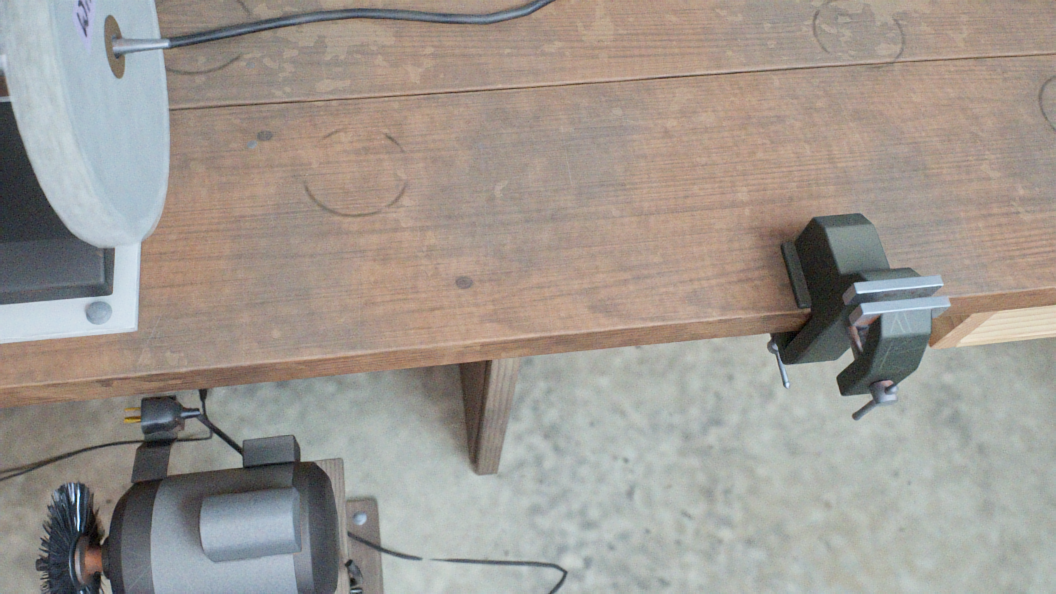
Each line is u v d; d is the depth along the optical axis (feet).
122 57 1.597
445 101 2.094
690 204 2.017
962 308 2.026
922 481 5.281
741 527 5.108
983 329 2.301
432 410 5.284
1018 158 2.122
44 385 1.766
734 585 4.974
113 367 1.782
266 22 2.128
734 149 2.085
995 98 2.193
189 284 1.865
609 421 5.319
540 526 5.043
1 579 4.759
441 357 1.900
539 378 5.405
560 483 5.149
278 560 2.754
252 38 2.136
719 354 5.539
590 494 5.134
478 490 5.105
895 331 1.653
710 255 1.966
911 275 1.687
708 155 2.074
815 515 5.161
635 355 5.504
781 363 2.225
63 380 1.767
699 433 5.322
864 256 1.800
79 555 2.857
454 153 2.037
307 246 1.917
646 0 2.256
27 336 1.775
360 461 5.135
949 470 5.318
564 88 2.130
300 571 2.767
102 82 1.479
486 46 2.168
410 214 1.964
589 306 1.898
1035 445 5.413
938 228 2.028
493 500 5.087
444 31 2.179
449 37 2.172
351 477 5.095
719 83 2.162
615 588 4.929
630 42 2.198
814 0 2.288
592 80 2.146
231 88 2.073
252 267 1.890
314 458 5.128
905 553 5.100
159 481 2.907
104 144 1.457
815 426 5.383
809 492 5.215
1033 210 2.064
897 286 1.665
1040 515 5.234
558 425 5.290
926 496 5.245
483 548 4.976
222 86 2.074
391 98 2.089
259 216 1.940
